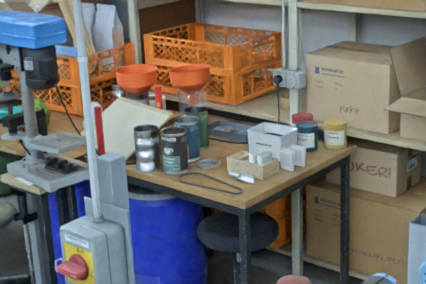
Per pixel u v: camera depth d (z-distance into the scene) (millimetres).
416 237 1884
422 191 3670
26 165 3204
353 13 3942
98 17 4236
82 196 3688
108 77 4165
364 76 3484
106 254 1377
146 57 4297
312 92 3684
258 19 4407
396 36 3898
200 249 3623
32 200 3408
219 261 4176
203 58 4035
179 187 3172
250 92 4221
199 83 3760
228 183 3125
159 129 3609
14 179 3167
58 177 3062
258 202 3070
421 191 3671
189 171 3285
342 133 3441
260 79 4345
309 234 3890
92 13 4268
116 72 3788
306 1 3530
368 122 3534
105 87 4367
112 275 1397
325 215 3796
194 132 3361
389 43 3932
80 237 1372
